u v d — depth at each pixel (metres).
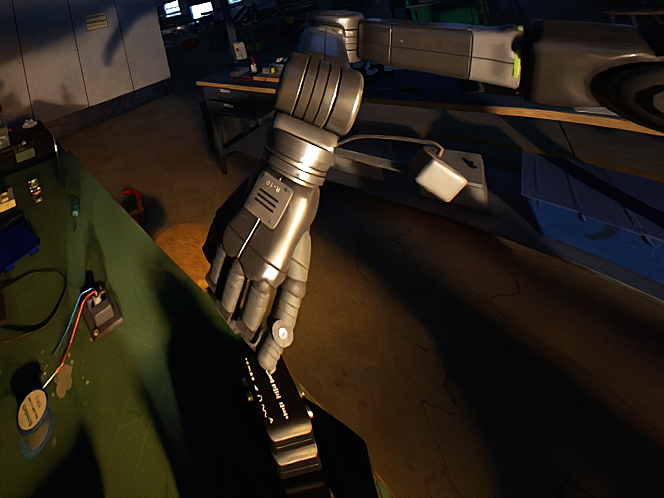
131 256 0.636
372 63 1.442
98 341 0.442
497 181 1.098
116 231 0.737
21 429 0.311
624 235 0.728
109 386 0.367
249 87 1.785
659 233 0.703
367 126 2.246
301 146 0.224
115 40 4.553
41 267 0.648
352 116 0.212
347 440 0.231
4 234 0.766
